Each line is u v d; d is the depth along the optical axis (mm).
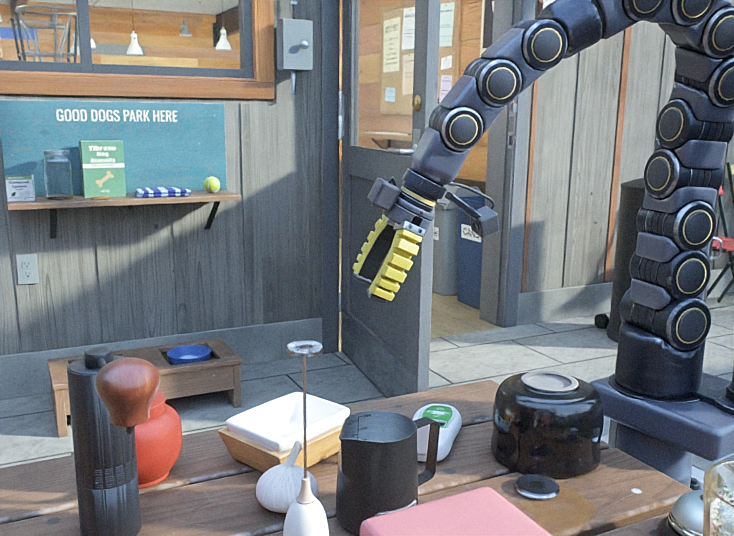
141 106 2865
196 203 3087
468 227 4302
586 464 774
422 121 2416
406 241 729
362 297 3192
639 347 857
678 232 818
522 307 3989
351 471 647
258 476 768
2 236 2783
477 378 3189
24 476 763
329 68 3214
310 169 3278
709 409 829
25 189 2635
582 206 4044
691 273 830
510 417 780
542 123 3808
